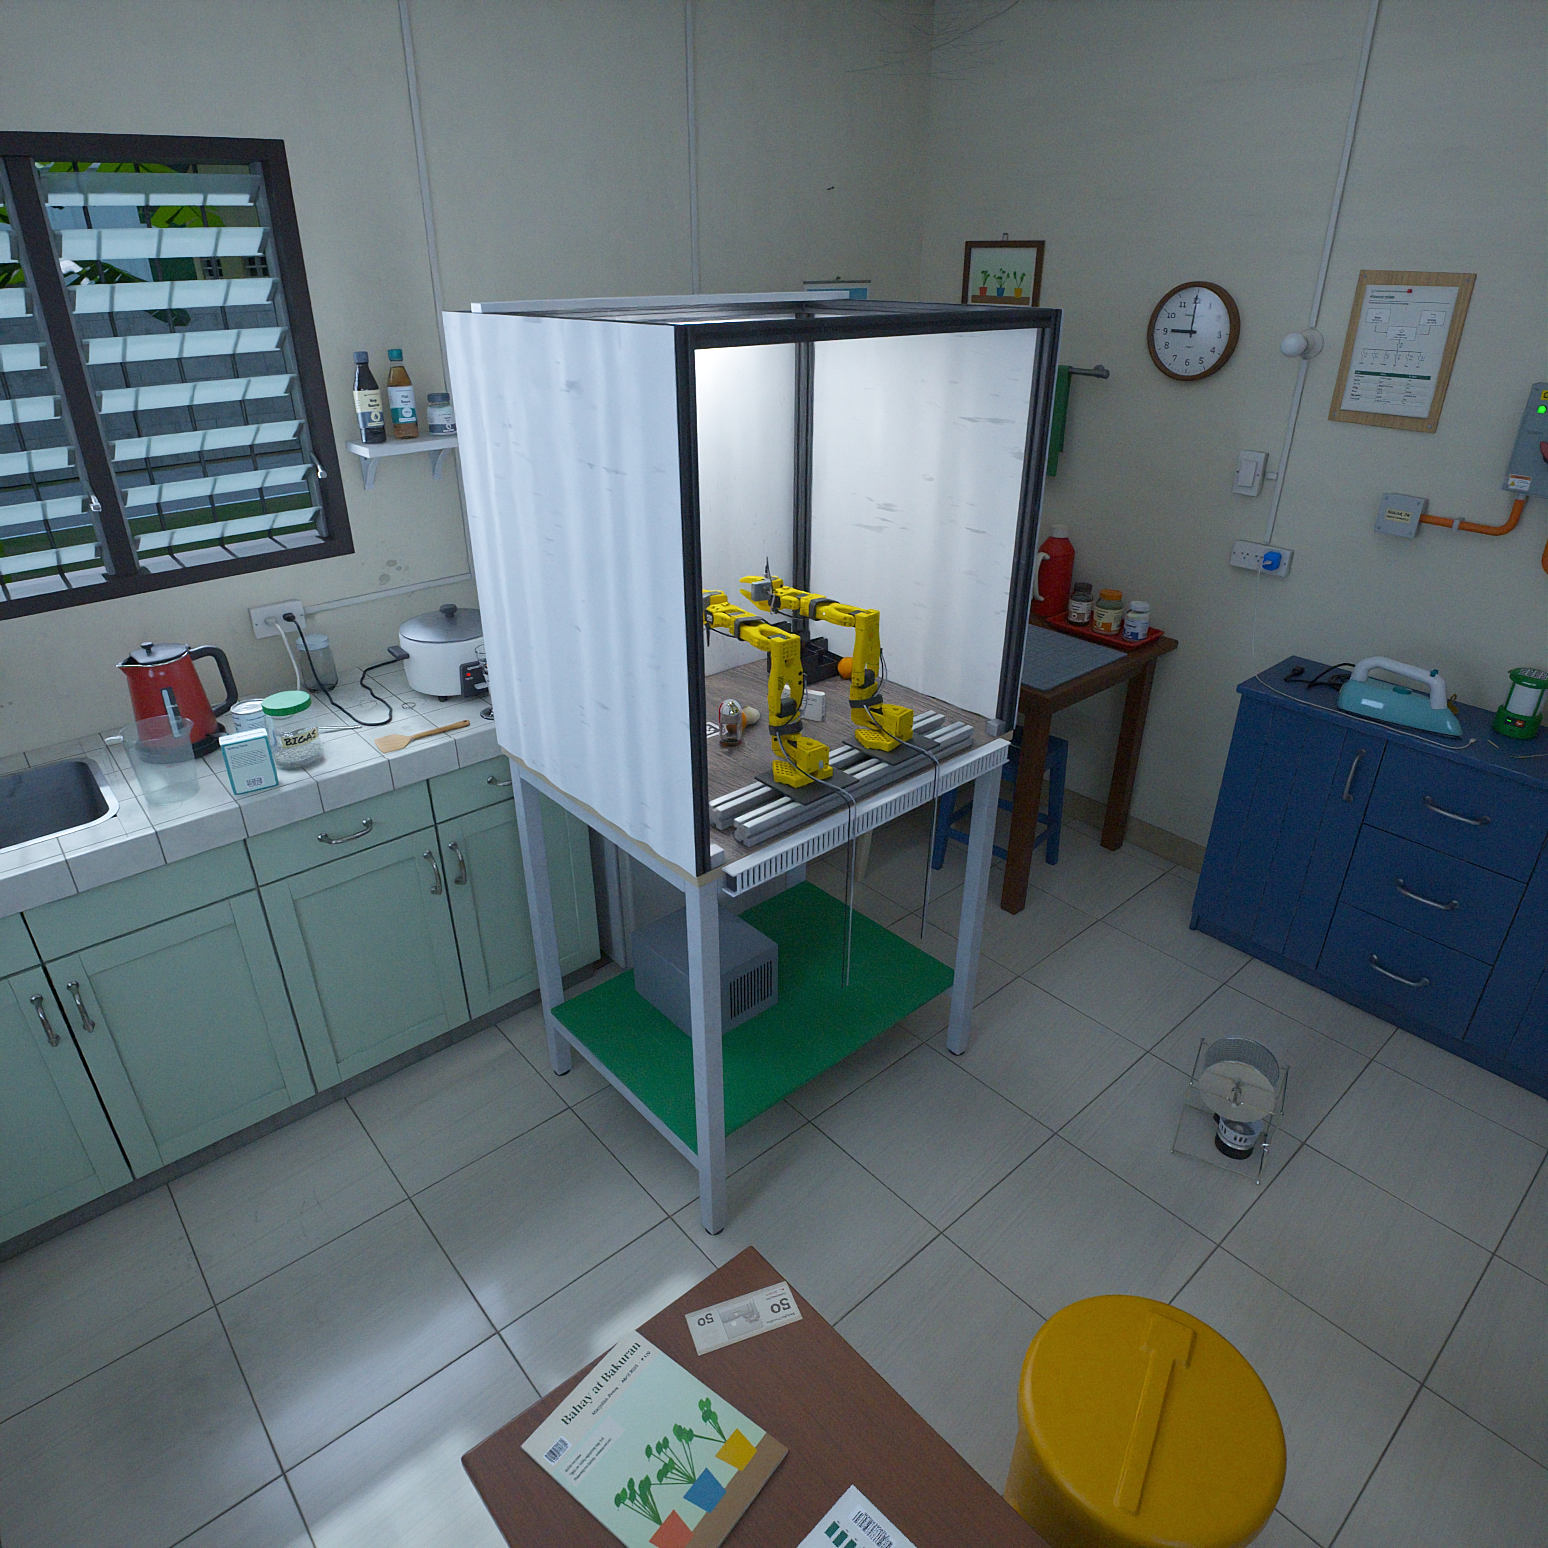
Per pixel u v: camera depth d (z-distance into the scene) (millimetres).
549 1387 1758
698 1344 1405
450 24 2176
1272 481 2705
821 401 2251
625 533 1464
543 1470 1250
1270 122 2433
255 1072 2150
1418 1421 1681
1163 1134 2276
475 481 1774
